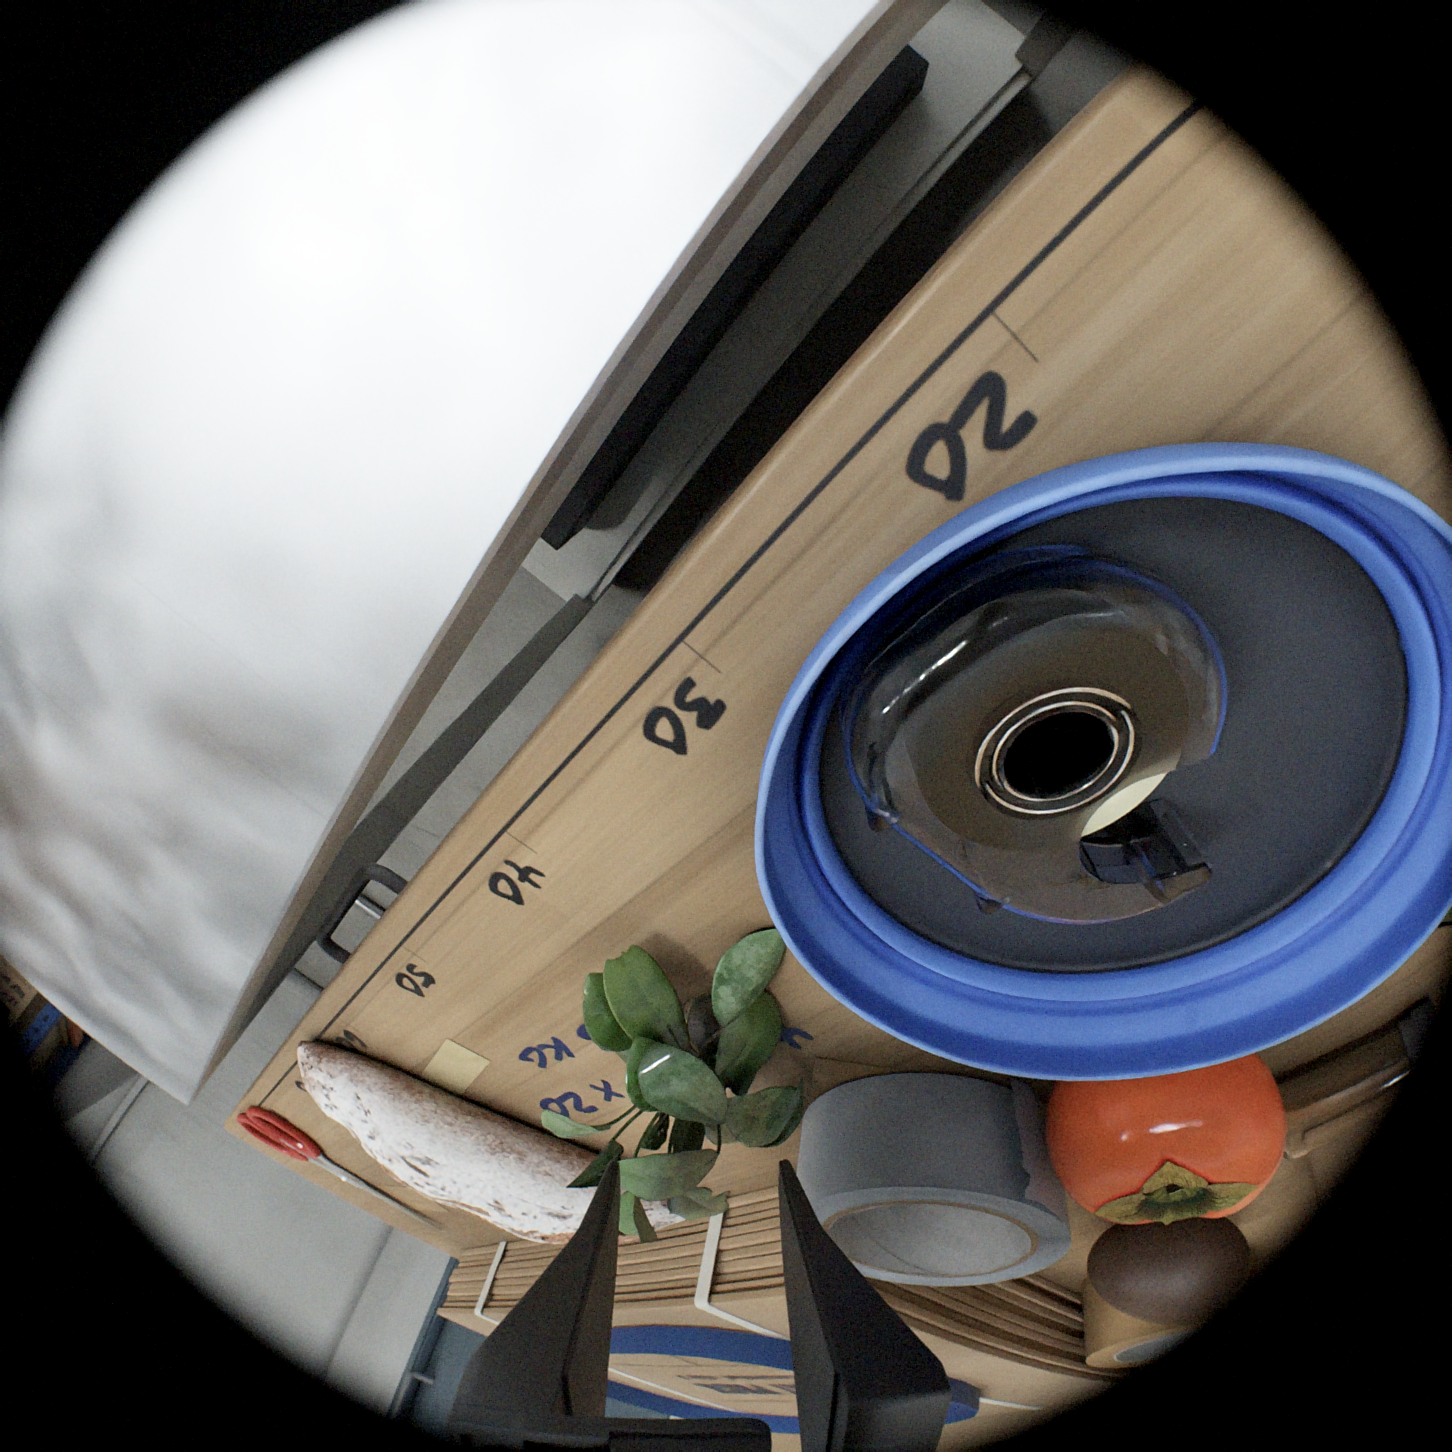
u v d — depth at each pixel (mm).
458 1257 554
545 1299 132
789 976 239
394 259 109
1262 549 133
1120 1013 199
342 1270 1718
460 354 117
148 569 156
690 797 203
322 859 228
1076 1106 200
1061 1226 221
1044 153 110
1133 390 125
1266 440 124
